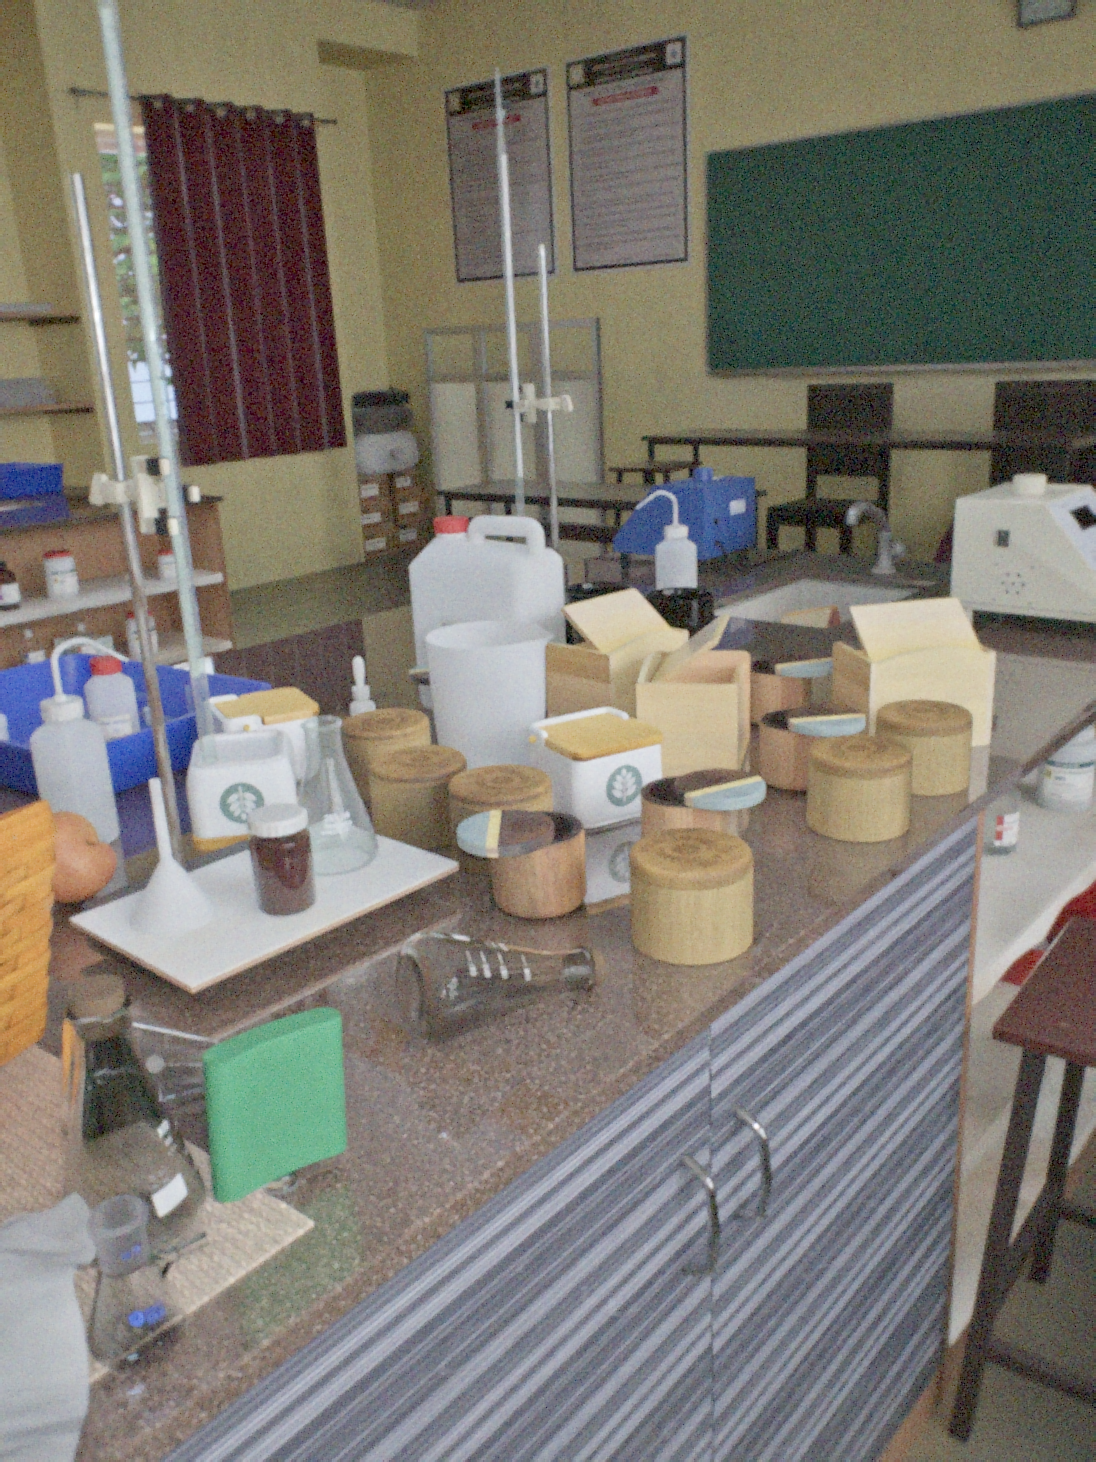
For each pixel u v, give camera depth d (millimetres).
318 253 7725
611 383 7866
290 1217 761
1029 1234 1704
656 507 2733
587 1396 961
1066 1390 1520
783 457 7216
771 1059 1112
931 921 1361
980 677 1515
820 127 6566
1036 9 5743
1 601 4189
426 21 8066
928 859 1324
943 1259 1588
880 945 1262
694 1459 1124
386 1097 883
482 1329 840
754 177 6861
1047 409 6048
